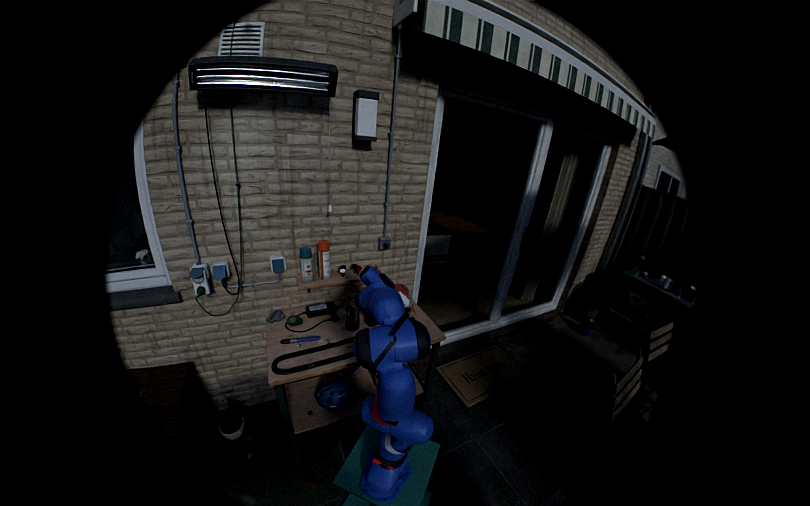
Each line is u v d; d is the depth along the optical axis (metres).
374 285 1.054
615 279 3.276
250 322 1.530
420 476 0.943
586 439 1.717
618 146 2.462
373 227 1.623
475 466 1.555
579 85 1.531
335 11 1.041
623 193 2.874
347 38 1.122
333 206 1.461
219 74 0.903
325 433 1.687
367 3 1.076
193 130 1.020
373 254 1.708
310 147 1.279
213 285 1.344
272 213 1.332
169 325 1.310
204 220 1.196
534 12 1.423
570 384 2.235
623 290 3.188
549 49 1.317
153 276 1.267
